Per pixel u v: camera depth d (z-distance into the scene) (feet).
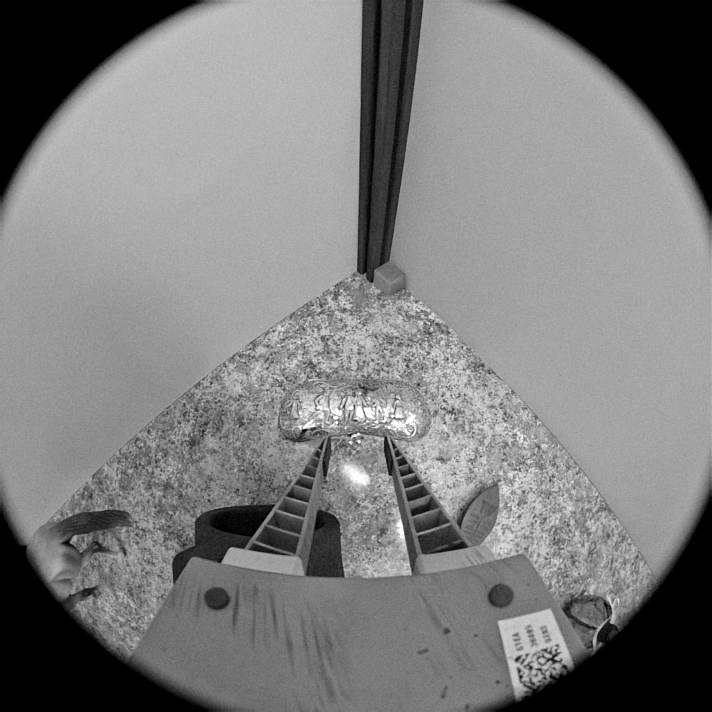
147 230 0.416
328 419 0.777
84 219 0.290
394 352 0.963
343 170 0.656
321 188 0.663
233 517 0.599
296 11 0.216
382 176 0.643
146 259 0.460
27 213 0.184
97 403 0.578
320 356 0.956
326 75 0.383
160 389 0.773
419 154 0.591
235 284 0.721
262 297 0.846
